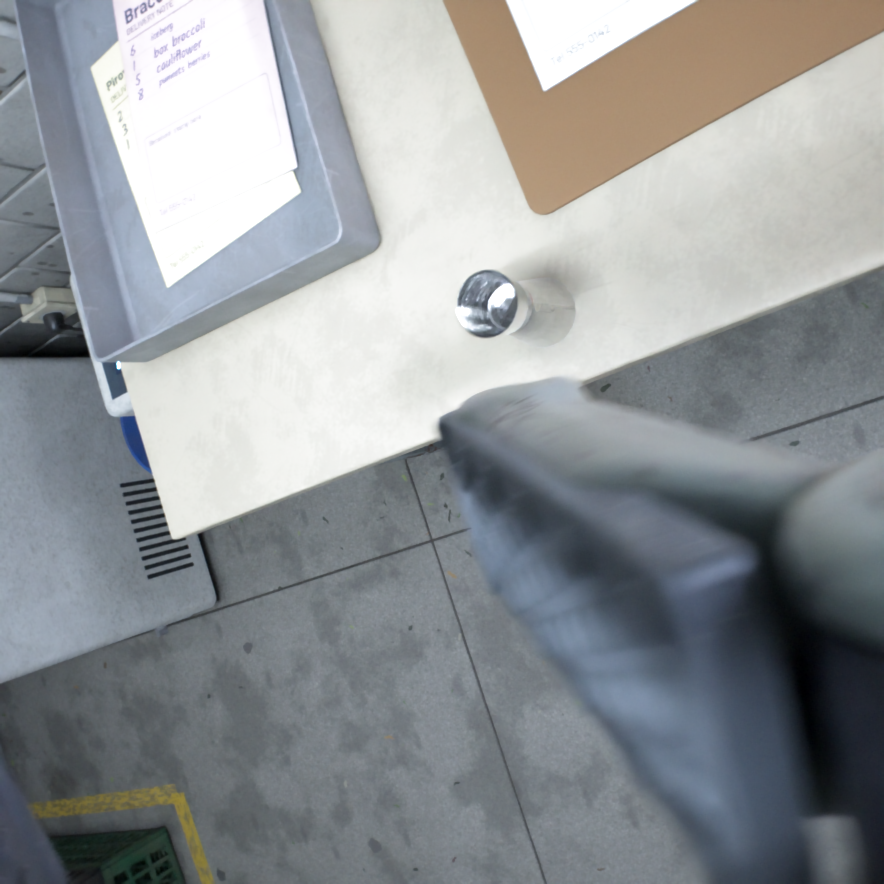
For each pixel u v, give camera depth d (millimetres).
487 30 514
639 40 472
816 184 438
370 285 571
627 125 479
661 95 469
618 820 1469
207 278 634
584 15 483
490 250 528
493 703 1568
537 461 51
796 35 433
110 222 679
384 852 1713
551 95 498
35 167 1150
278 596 1793
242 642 1851
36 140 1086
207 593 1813
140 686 2017
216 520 654
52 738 2204
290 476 616
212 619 1888
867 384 1235
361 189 557
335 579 1719
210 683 1906
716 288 466
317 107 538
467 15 520
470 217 533
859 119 425
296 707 1792
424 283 552
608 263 493
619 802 1466
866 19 416
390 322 566
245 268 616
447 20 530
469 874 1621
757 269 455
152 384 675
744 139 453
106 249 674
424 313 553
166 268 650
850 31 420
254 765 1862
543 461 50
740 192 456
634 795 1452
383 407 574
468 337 540
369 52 558
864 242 429
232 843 1916
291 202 592
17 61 916
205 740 1928
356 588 1695
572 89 492
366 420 581
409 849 1683
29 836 73
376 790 1710
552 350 513
